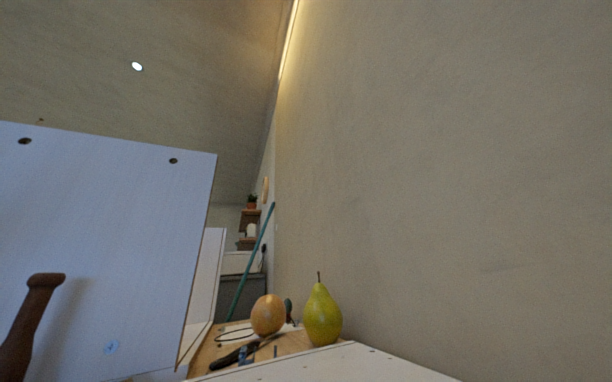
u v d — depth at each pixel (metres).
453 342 0.213
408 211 0.281
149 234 0.319
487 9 0.216
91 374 0.237
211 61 1.545
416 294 0.258
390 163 0.324
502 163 0.188
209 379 0.210
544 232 0.160
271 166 1.661
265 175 2.012
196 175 0.392
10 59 1.429
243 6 1.274
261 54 1.526
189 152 0.409
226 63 1.566
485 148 0.202
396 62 0.338
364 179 0.387
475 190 0.206
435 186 0.247
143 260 0.301
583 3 0.152
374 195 0.353
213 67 1.585
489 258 0.190
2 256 0.252
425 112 0.272
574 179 0.149
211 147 2.416
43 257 0.265
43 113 1.840
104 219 0.307
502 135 0.191
